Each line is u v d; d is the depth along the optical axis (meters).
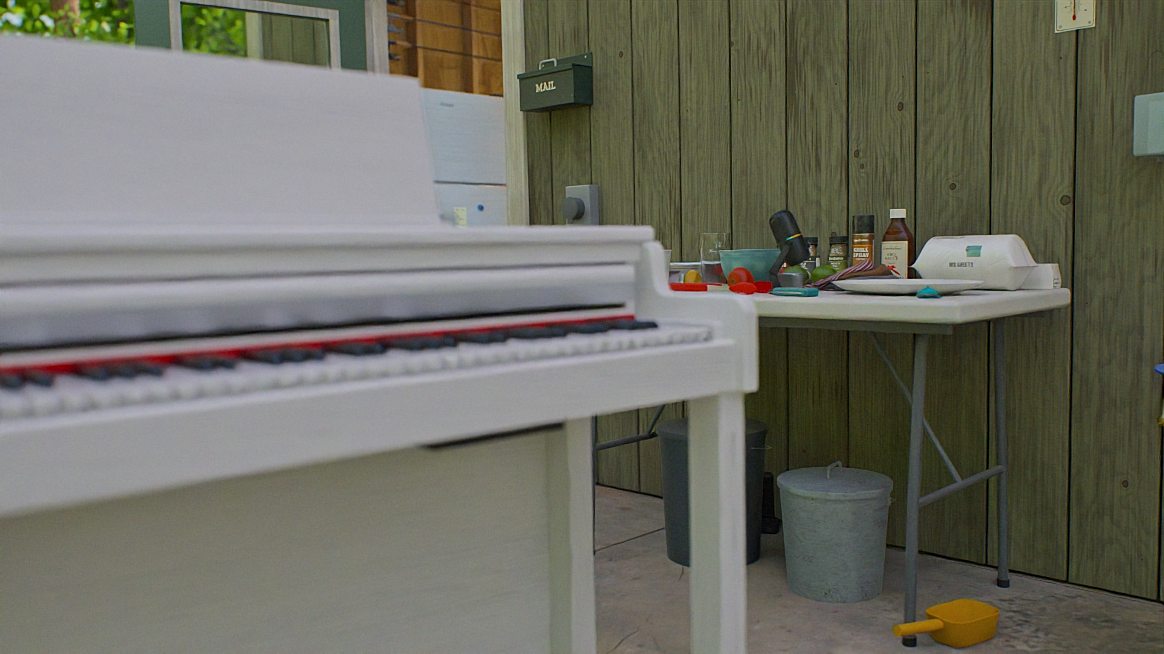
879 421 2.792
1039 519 2.501
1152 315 2.286
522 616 1.633
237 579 1.313
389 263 1.205
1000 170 2.504
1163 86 2.235
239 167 1.122
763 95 2.982
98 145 1.028
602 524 3.102
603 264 1.510
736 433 1.375
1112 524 2.380
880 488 2.365
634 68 3.332
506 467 1.597
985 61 2.510
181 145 1.084
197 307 1.040
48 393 0.843
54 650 1.171
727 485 1.368
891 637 2.166
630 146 3.371
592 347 1.215
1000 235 2.287
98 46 1.044
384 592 1.460
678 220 3.248
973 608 2.212
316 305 1.129
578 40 3.505
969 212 2.568
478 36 6.159
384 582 1.459
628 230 1.449
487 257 1.300
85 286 0.979
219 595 1.298
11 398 0.817
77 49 1.030
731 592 1.385
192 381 0.903
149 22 3.865
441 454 1.514
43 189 0.987
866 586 2.386
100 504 1.196
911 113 2.658
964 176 2.570
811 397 2.943
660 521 3.122
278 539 1.348
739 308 1.344
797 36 2.885
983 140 2.529
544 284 1.349
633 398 1.232
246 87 1.143
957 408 2.630
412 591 1.492
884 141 2.719
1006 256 2.233
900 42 2.665
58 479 0.807
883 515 2.392
